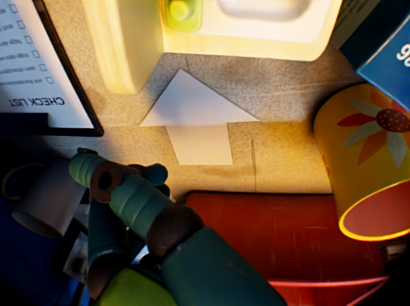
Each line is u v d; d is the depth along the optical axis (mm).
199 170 299
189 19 80
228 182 306
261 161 268
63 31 201
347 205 136
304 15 73
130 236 136
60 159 330
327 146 177
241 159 272
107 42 55
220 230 275
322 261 223
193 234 72
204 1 76
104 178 92
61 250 475
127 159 310
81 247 501
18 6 185
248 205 295
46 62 221
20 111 278
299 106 211
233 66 196
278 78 196
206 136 254
